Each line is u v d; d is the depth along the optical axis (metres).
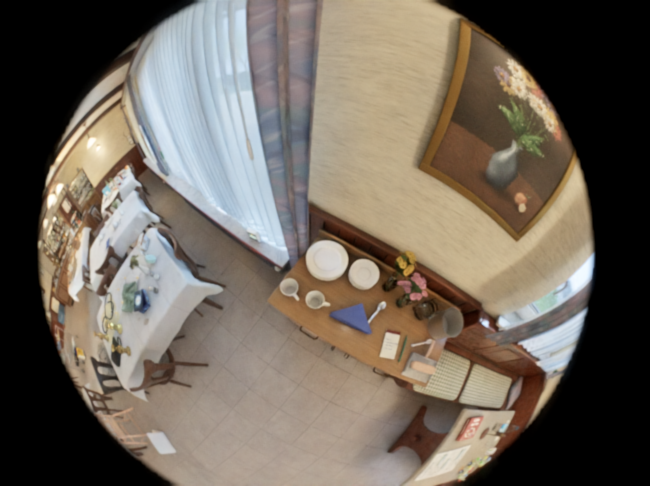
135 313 0.738
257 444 0.816
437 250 0.624
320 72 0.336
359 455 0.757
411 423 0.906
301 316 0.750
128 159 2.425
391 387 1.182
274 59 0.220
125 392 0.637
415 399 1.077
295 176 0.511
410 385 0.825
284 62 0.206
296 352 1.380
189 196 1.527
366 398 1.142
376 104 0.355
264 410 1.057
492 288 0.518
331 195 0.768
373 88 0.317
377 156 0.497
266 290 1.669
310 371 1.292
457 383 0.760
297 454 0.782
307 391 1.190
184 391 1.012
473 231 0.448
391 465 0.590
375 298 0.797
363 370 1.292
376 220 0.725
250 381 1.203
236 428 0.896
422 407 0.990
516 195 0.239
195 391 1.046
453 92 0.188
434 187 0.451
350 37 0.193
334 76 0.333
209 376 1.169
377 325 0.730
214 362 1.255
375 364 0.636
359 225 0.814
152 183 2.749
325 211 0.881
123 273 0.878
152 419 0.596
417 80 0.231
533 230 0.239
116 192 1.575
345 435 0.925
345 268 0.815
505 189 0.262
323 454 0.789
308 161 0.457
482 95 0.138
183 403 0.923
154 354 0.729
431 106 0.270
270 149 0.471
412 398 1.088
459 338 0.871
